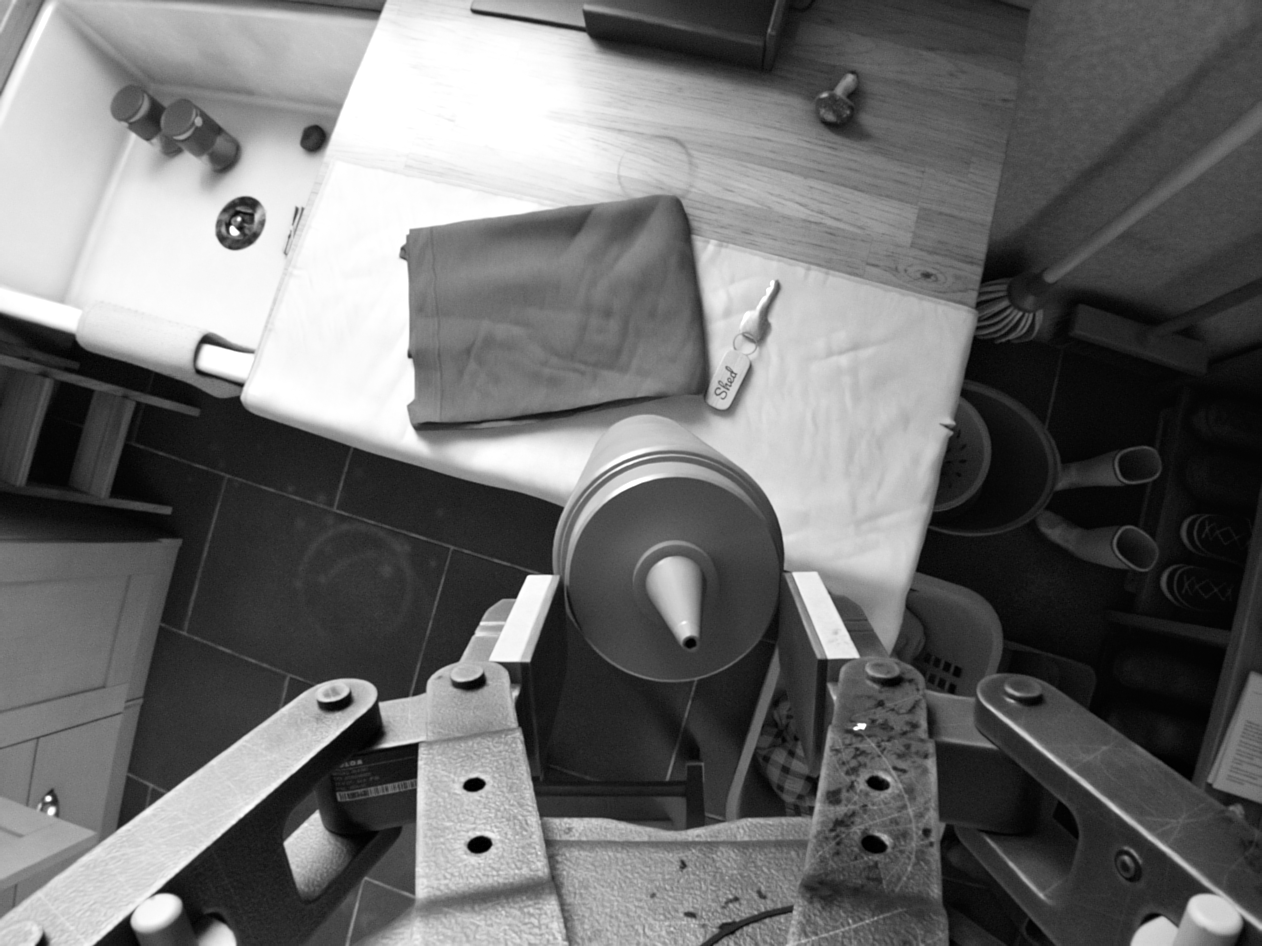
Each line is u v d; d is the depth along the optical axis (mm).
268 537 1603
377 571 1577
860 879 59
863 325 632
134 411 1656
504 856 63
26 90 799
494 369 644
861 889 58
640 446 161
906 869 59
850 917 52
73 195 929
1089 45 681
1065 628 1460
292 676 1575
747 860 69
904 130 645
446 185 672
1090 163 874
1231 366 1217
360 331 666
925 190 639
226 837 71
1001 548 1484
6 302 751
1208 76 654
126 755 1571
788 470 627
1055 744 82
